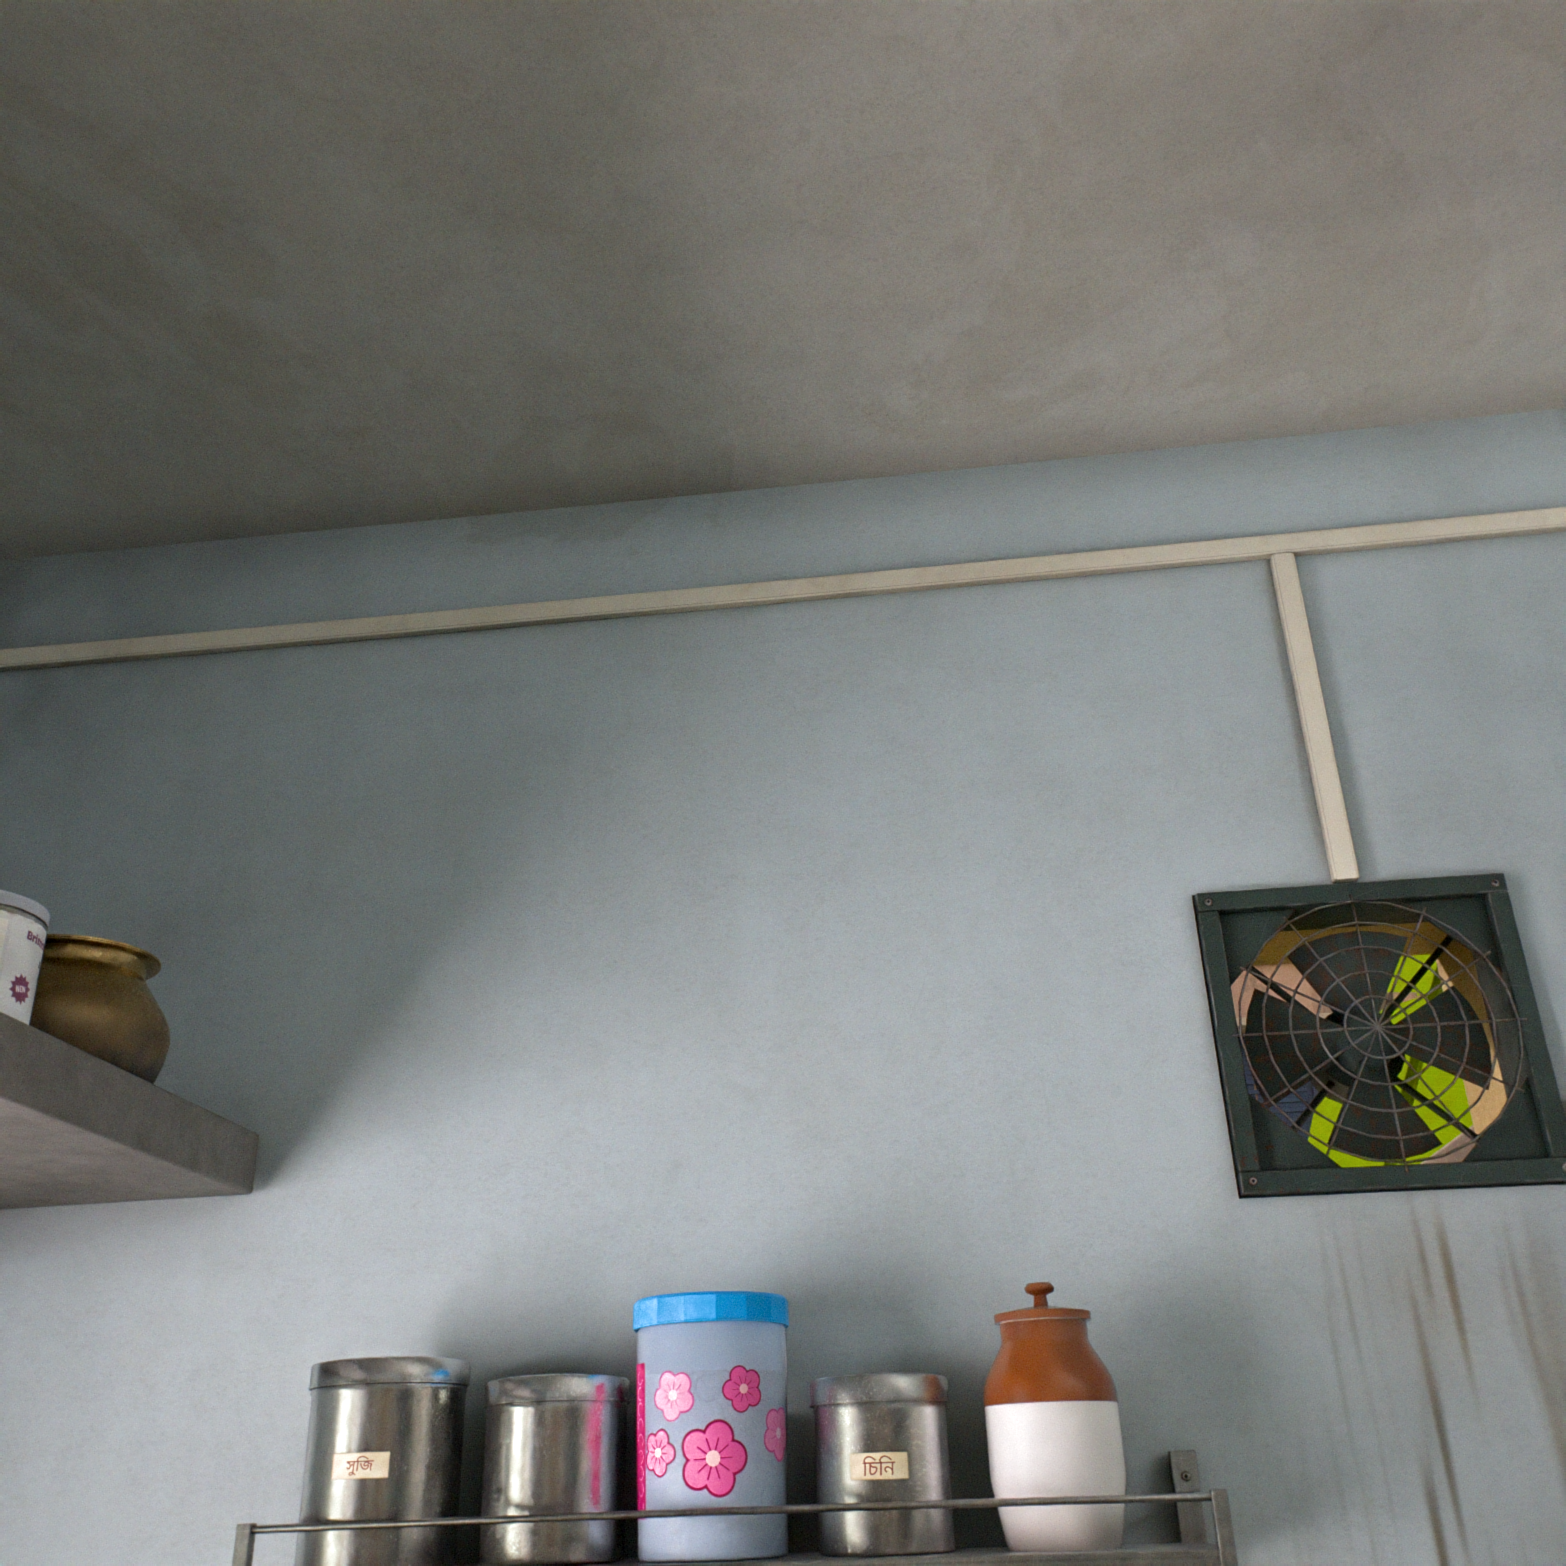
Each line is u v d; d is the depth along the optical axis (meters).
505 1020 1.565
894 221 1.432
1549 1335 1.331
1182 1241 1.397
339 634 1.774
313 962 1.617
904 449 1.745
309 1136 1.538
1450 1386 1.323
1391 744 1.576
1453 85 1.317
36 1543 1.409
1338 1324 1.354
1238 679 1.627
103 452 1.709
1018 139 1.351
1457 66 1.299
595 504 1.824
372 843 1.669
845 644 1.703
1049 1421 1.204
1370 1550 1.280
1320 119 1.343
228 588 1.836
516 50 1.254
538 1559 1.215
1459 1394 1.320
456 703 1.731
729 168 1.370
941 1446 1.237
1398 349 1.619
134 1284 1.497
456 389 1.629
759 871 1.600
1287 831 1.550
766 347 1.583
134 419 1.660
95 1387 1.460
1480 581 1.641
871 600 1.722
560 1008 1.563
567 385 1.628
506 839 1.651
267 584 1.832
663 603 1.739
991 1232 1.421
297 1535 1.257
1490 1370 1.325
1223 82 1.304
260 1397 1.438
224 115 1.304
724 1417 1.229
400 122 1.315
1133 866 1.553
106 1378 1.463
